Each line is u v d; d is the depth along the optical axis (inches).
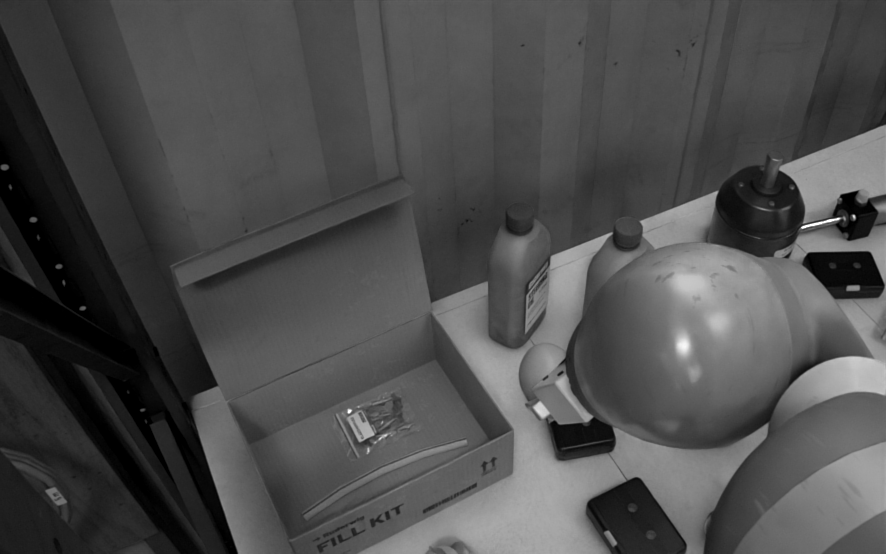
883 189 56.28
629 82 52.60
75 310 38.07
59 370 44.98
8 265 38.73
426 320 44.44
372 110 43.11
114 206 41.22
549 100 48.49
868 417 13.84
